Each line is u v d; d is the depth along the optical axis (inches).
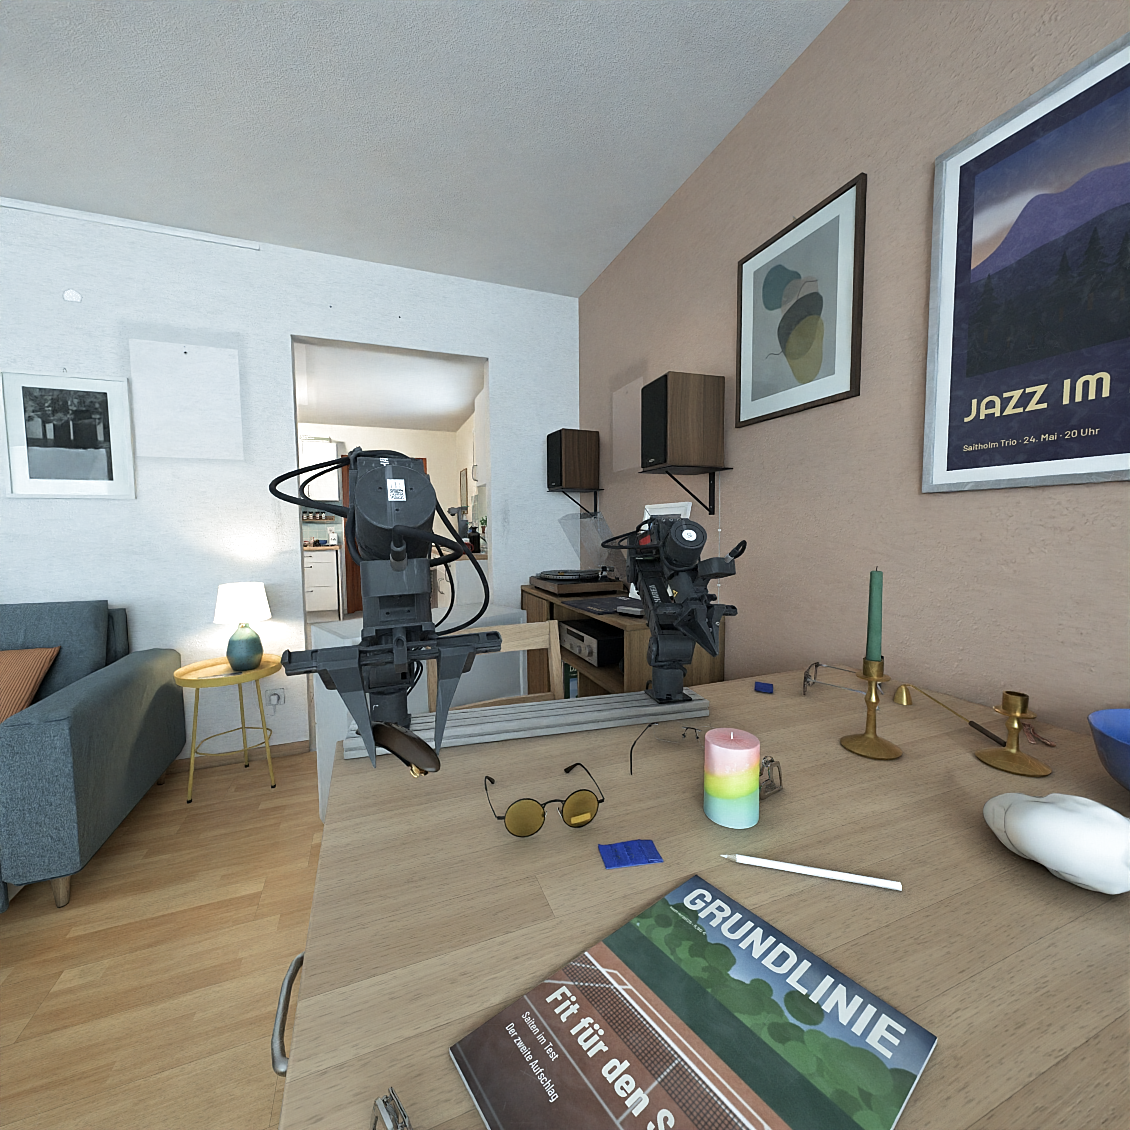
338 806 25.92
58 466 80.56
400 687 32.86
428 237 88.33
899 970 16.11
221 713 91.55
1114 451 32.50
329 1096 12.69
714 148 68.09
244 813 76.34
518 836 23.11
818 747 32.22
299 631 95.51
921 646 44.71
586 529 112.63
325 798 72.07
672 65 55.73
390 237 88.22
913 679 45.48
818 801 25.95
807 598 56.22
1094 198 32.97
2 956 51.06
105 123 62.92
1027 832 19.74
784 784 27.68
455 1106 12.44
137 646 86.27
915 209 43.90
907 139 44.33
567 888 19.90
